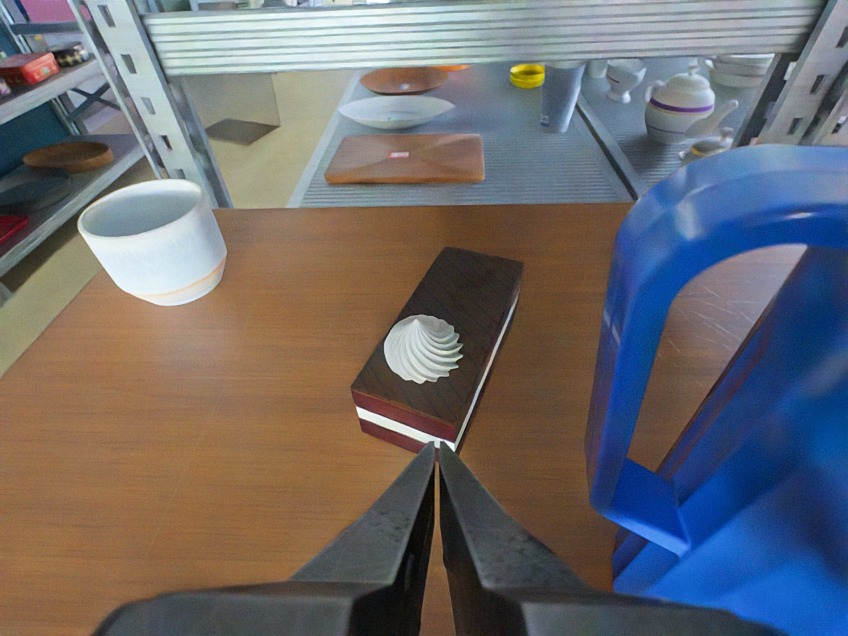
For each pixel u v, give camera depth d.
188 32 0.348
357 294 0.302
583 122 0.944
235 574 0.178
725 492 0.094
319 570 0.067
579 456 0.208
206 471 0.211
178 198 0.311
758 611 0.089
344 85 3.118
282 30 0.343
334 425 0.227
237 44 0.353
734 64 1.008
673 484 0.119
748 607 0.091
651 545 0.130
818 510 0.071
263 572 0.178
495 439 0.217
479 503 0.086
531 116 0.983
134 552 0.185
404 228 0.360
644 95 0.898
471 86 1.158
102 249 0.256
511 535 0.076
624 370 0.067
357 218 0.375
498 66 1.282
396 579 0.067
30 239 1.584
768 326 0.087
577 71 0.814
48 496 0.205
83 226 0.262
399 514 0.083
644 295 0.056
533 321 0.275
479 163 0.793
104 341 0.279
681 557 0.112
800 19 0.325
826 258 0.071
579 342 0.261
